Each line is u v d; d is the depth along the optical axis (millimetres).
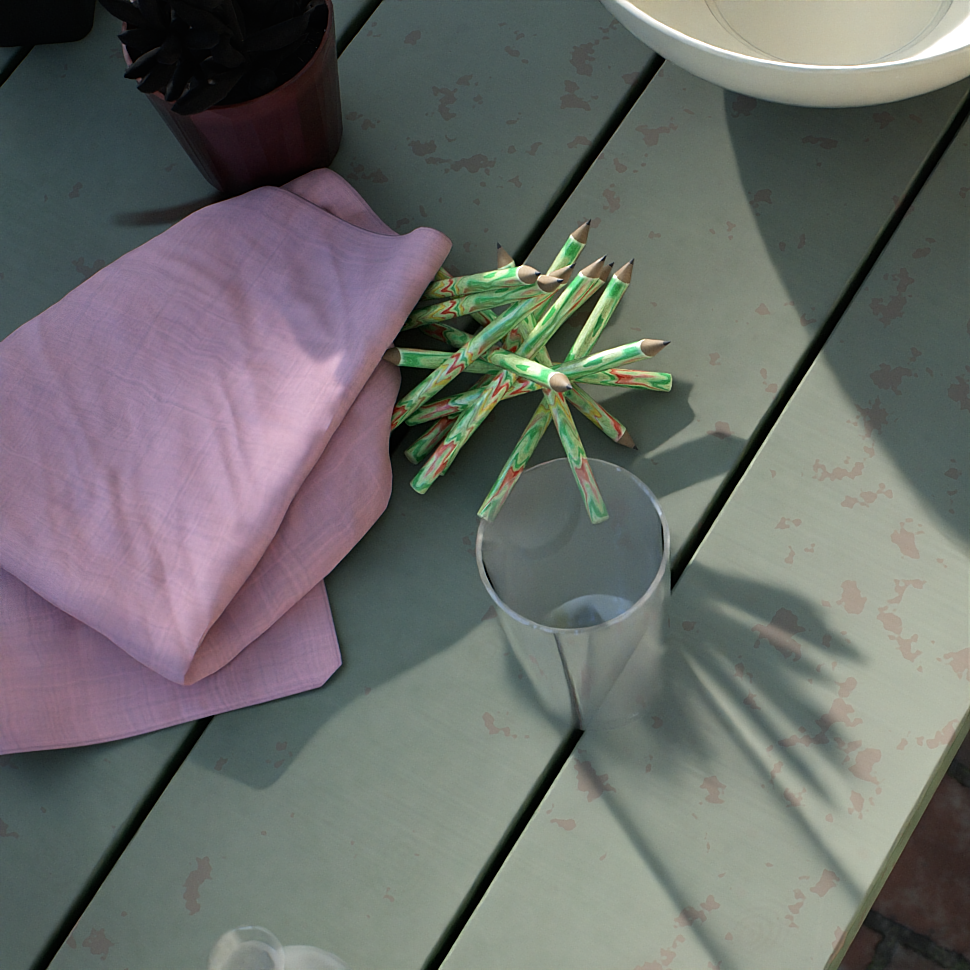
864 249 961
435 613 897
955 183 973
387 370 909
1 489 887
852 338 944
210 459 893
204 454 895
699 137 984
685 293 953
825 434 926
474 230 966
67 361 914
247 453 890
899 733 876
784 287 954
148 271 929
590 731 877
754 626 894
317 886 854
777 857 857
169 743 876
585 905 850
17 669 869
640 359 882
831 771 870
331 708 882
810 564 904
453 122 988
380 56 1003
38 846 860
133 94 996
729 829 861
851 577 902
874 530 910
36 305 954
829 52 991
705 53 883
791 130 985
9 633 874
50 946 848
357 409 899
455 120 989
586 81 996
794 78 883
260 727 879
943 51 879
